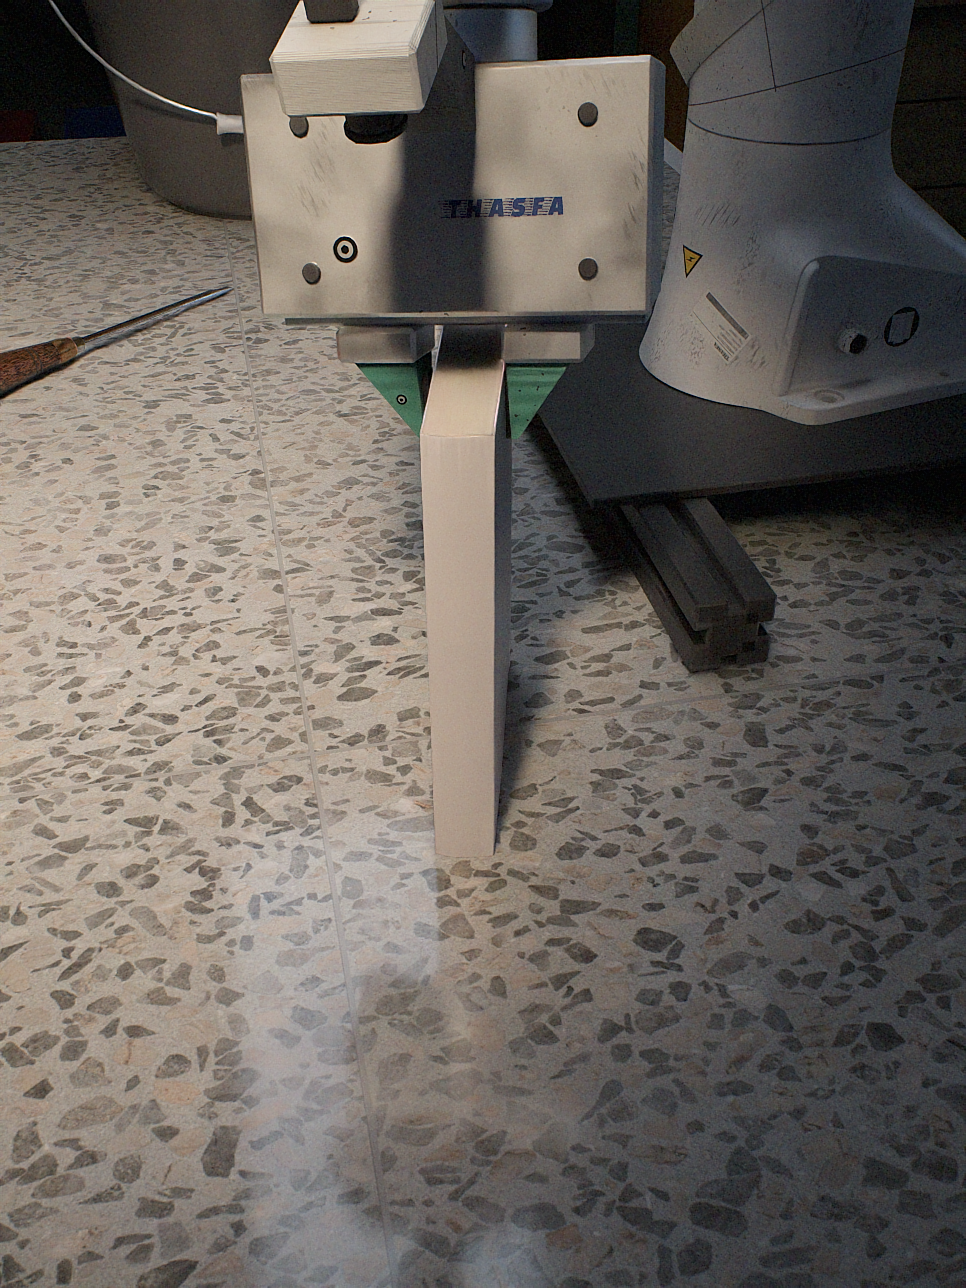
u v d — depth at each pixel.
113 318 0.972
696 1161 0.409
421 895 0.500
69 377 0.887
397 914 0.492
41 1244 0.390
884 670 0.614
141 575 0.686
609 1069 0.436
